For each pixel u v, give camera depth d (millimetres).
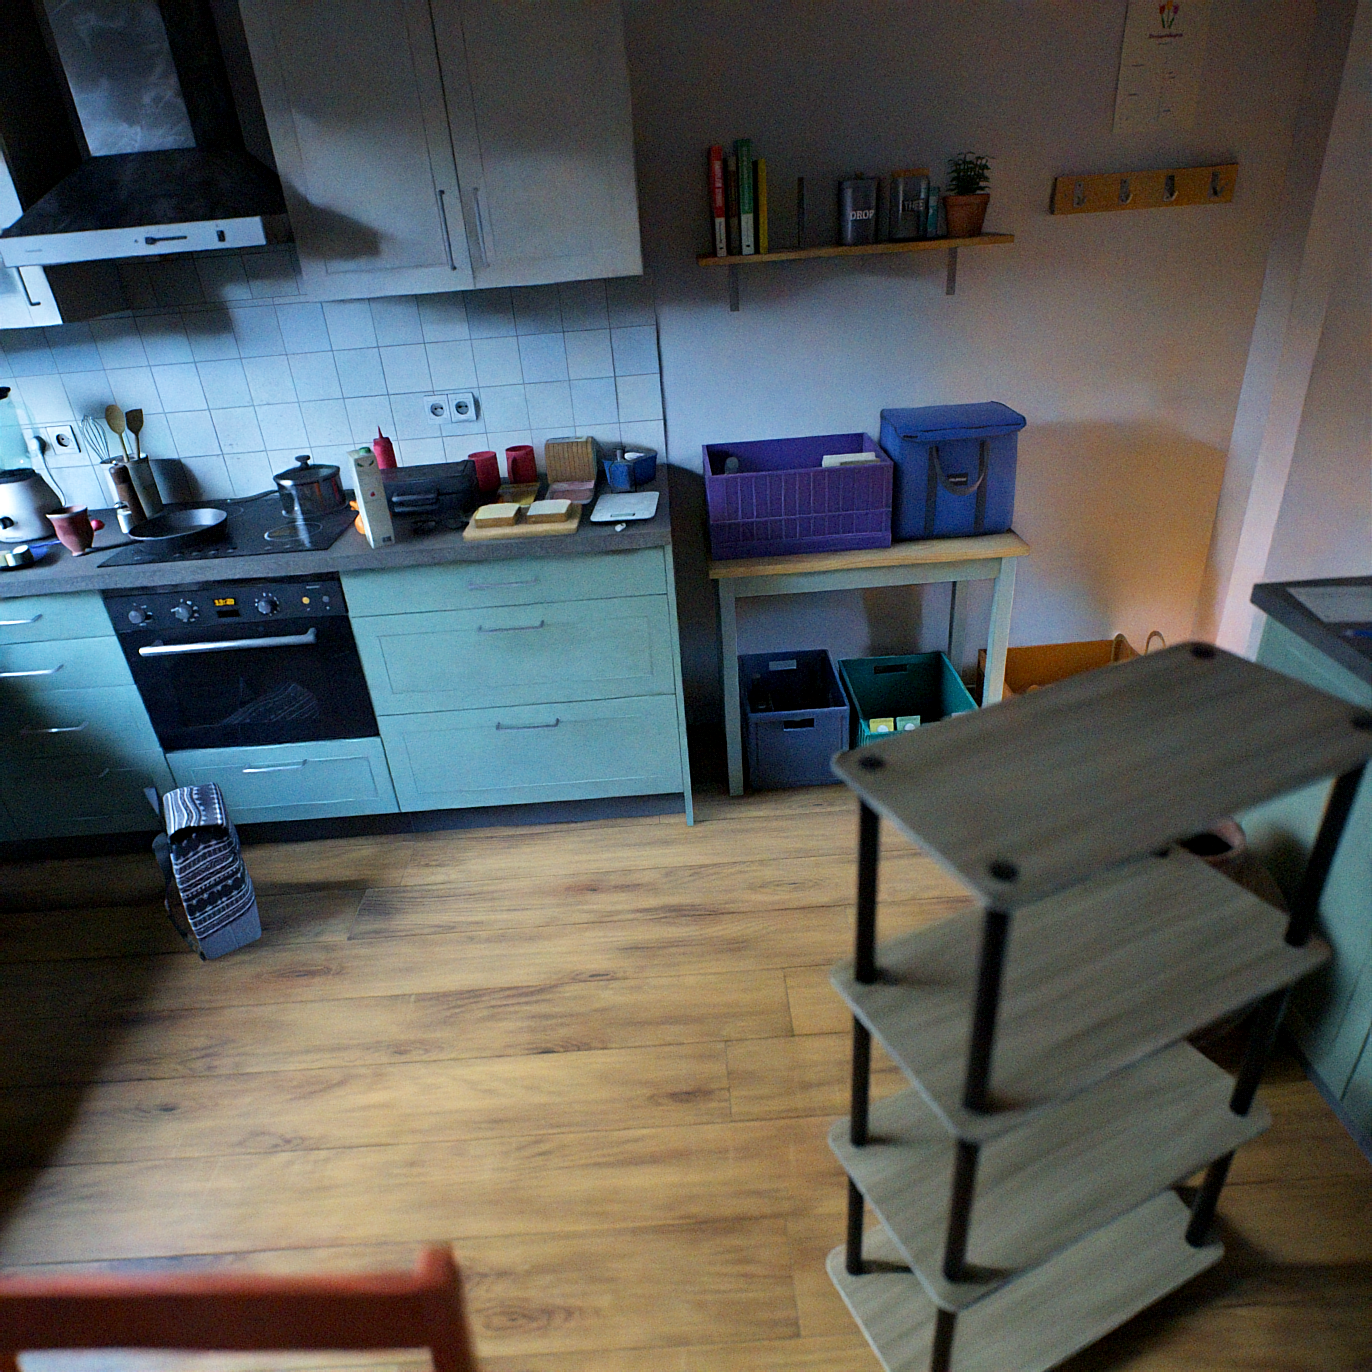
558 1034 2050
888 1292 1483
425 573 2297
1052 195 2448
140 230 2006
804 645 3064
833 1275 1512
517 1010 2119
